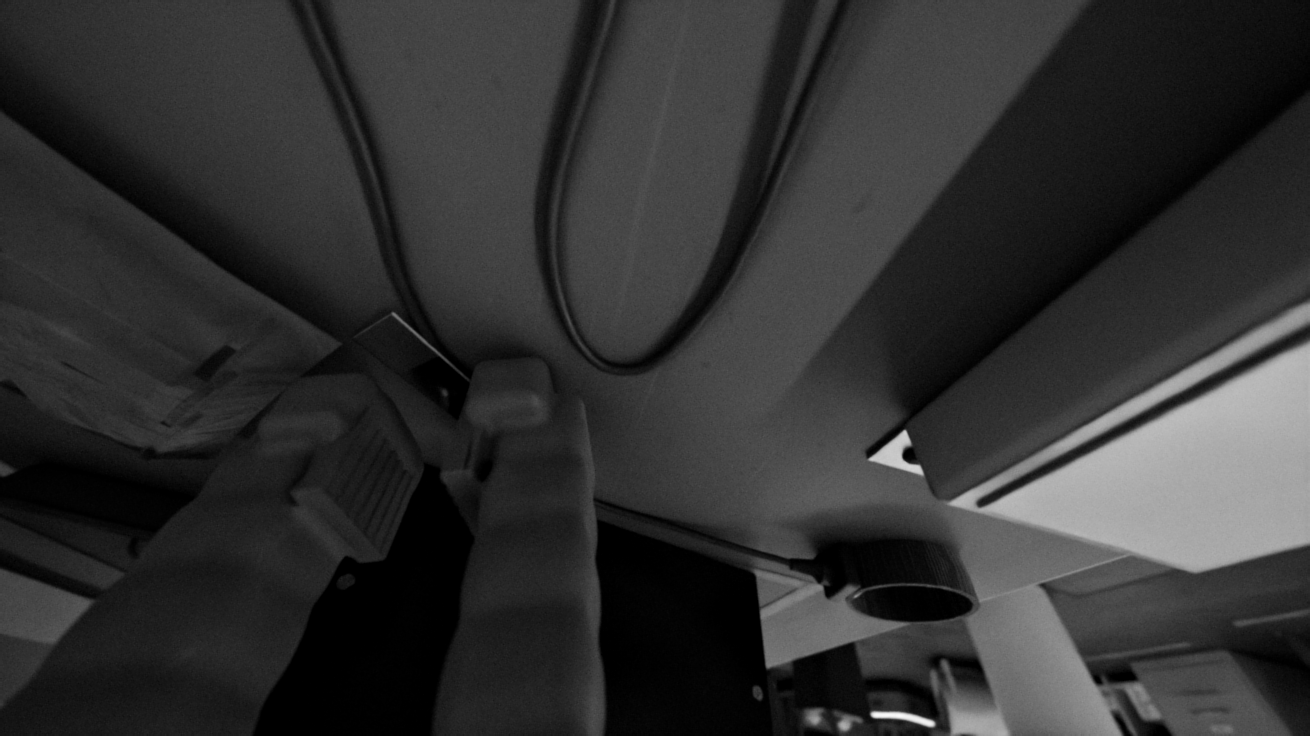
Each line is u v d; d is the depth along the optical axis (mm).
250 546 90
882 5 66
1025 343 95
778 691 4041
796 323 111
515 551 86
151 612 77
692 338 121
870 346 113
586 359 129
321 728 127
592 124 84
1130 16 62
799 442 147
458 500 108
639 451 167
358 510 111
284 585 97
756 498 179
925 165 81
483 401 114
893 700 3190
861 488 162
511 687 67
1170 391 72
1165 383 71
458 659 70
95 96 96
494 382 118
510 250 109
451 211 103
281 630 94
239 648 84
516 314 125
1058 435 85
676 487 183
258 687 88
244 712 84
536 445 111
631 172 90
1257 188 64
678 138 84
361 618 150
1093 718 1413
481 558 85
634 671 174
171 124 98
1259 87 66
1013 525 164
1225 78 66
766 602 271
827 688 2082
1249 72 65
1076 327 85
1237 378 67
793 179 86
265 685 89
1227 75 65
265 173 104
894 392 124
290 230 115
